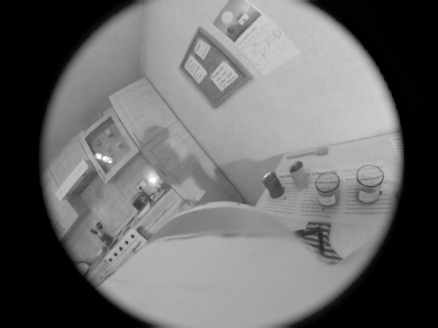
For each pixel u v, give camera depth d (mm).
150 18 370
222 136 955
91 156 809
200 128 1078
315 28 148
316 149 461
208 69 554
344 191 221
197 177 1234
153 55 692
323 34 147
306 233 63
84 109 728
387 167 123
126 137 1080
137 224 804
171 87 900
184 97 898
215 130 959
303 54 250
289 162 550
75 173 596
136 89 943
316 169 380
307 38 194
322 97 318
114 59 594
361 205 150
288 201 373
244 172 1108
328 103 314
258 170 950
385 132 164
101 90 780
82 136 739
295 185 394
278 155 709
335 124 341
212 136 1044
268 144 708
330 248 142
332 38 137
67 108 484
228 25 300
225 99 656
